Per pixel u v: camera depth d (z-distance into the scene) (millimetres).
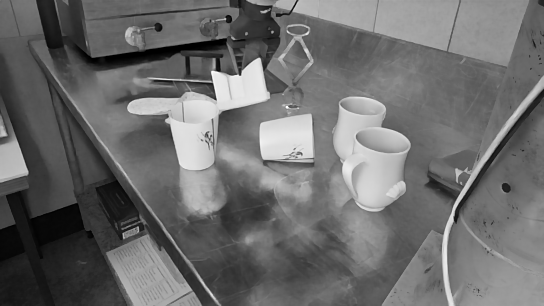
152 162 686
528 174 282
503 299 325
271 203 594
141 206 604
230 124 832
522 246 300
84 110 869
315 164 699
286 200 602
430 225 561
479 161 314
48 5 1230
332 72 1102
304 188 632
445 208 597
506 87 299
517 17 721
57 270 1617
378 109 678
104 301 1491
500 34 753
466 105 810
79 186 1647
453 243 372
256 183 640
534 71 267
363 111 703
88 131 822
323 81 1095
